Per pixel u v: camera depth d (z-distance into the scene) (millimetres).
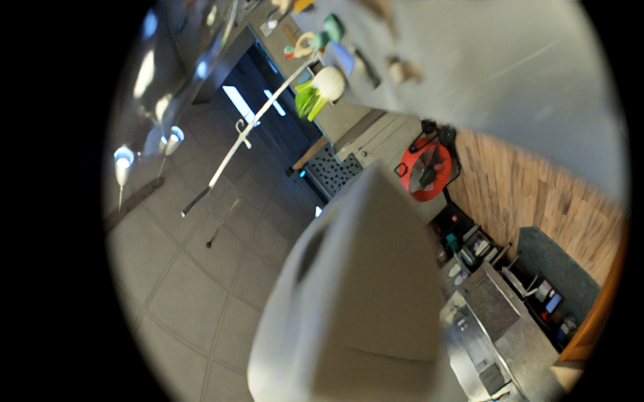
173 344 456
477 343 1512
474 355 1436
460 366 1450
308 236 85
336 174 4885
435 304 75
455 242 2471
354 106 2408
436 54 104
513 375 730
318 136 5526
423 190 2117
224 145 2144
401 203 87
